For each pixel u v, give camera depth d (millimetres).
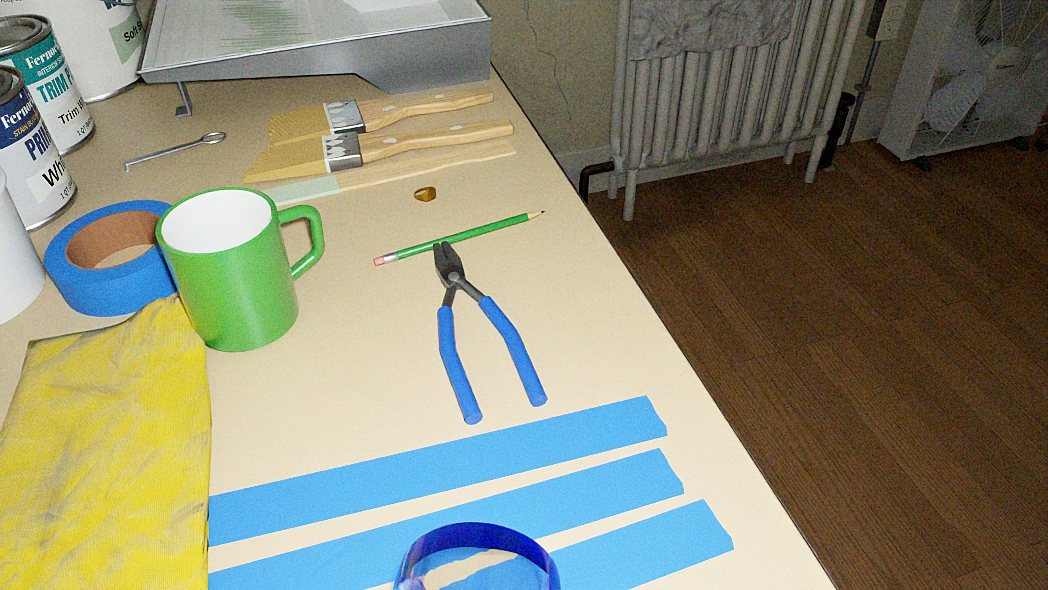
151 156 728
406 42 794
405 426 477
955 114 2032
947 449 1328
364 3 1012
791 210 1902
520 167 710
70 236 580
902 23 1940
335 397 496
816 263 1738
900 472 1293
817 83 1765
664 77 1618
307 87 852
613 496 434
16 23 722
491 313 540
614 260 601
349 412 486
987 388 1435
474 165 715
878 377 1464
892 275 1701
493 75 865
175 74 738
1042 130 2213
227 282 478
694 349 1533
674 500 432
